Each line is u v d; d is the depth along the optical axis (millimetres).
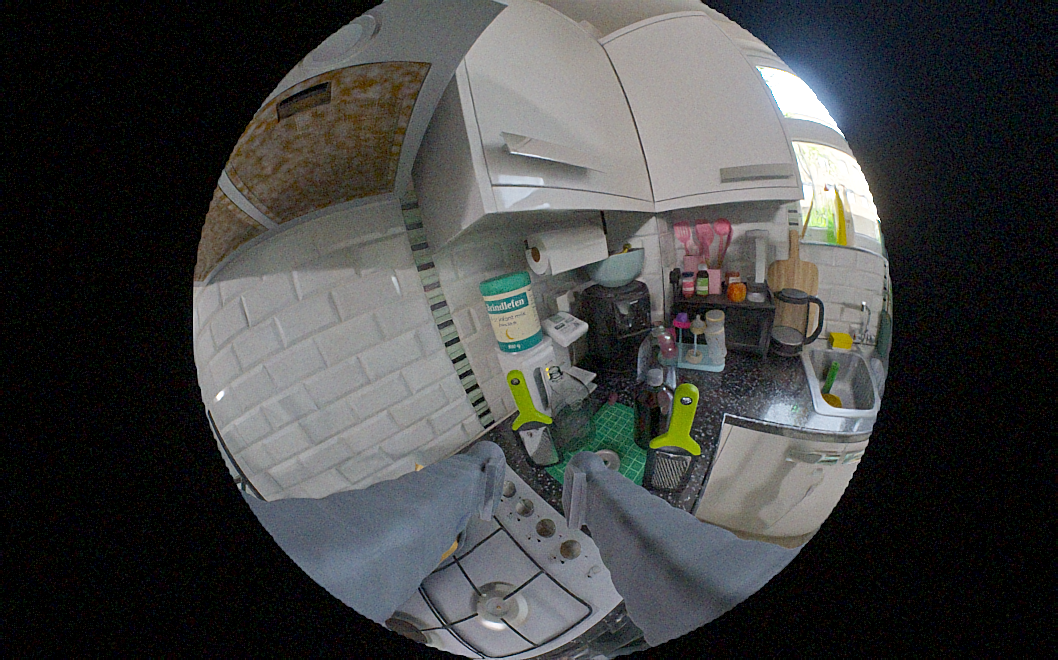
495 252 576
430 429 478
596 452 433
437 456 489
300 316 267
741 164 354
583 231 542
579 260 530
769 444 323
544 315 727
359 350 362
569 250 507
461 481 77
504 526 305
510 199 245
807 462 194
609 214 785
